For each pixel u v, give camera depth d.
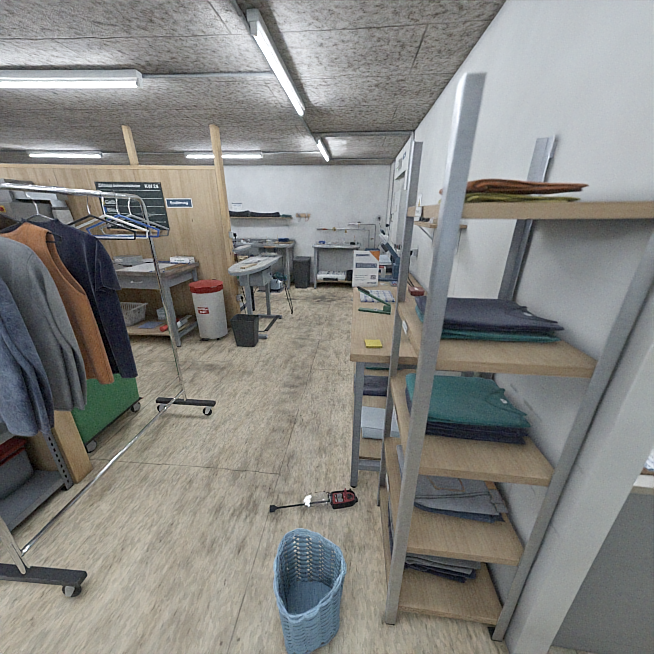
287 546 1.155
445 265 0.608
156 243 3.575
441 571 1.150
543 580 0.882
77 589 1.180
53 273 1.074
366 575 1.259
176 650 1.054
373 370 2.479
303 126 3.072
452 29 1.465
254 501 1.569
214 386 2.590
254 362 3.004
